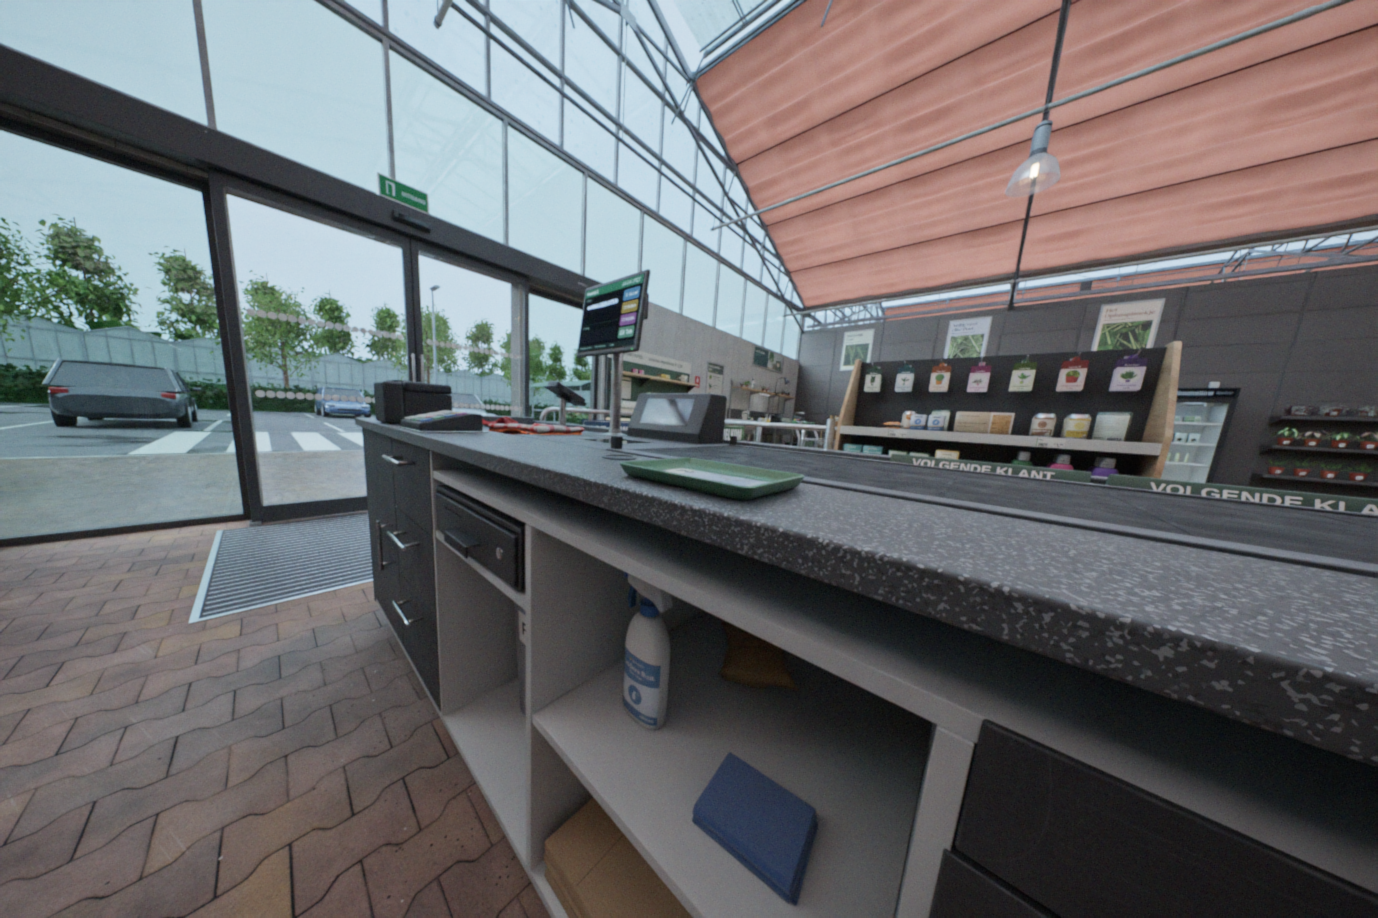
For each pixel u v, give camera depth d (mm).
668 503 325
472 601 982
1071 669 254
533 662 590
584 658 673
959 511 344
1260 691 133
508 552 603
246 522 2659
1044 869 191
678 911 554
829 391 8941
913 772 538
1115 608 161
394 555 1208
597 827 660
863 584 221
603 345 1300
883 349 8104
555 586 600
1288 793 171
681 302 5856
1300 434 4873
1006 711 212
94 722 1021
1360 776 182
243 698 1130
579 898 565
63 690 1120
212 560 2024
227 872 719
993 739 201
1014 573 195
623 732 577
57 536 2160
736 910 375
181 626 1454
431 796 880
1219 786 172
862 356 8391
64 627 1407
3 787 845
